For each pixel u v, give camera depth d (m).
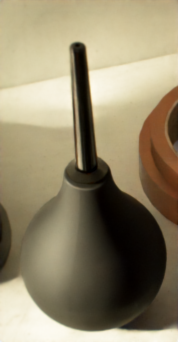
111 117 0.511
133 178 0.478
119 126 0.505
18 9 0.493
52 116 0.510
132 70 0.540
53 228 0.371
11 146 0.492
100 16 0.515
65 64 0.531
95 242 0.366
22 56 0.516
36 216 0.389
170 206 0.449
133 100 0.521
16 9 0.492
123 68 0.541
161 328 0.412
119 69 0.540
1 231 0.441
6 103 0.517
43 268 0.374
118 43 0.534
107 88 0.528
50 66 0.529
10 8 0.491
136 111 0.515
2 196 0.467
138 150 0.493
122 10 0.517
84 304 0.373
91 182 0.353
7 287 0.426
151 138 0.455
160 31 0.538
